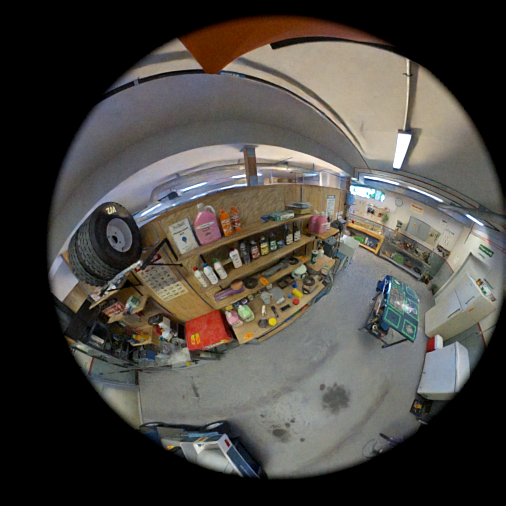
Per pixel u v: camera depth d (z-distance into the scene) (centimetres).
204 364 72.3
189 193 285.5
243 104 20.7
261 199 90.9
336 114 25.7
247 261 92.2
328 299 196.5
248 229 77.5
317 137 70.3
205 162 101.4
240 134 45.6
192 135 26.6
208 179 219.1
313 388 48.7
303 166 238.7
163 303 58.5
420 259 118.9
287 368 87.4
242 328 90.7
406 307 58.2
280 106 26.6
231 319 83.3
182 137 22.9
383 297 118.1
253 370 83.4
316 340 125.5
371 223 313.4
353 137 48.9
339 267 234.2
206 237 60.5
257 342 114.2
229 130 39.2
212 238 63.4
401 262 197.3
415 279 136.4
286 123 48.8
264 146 63.7
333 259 222.3
